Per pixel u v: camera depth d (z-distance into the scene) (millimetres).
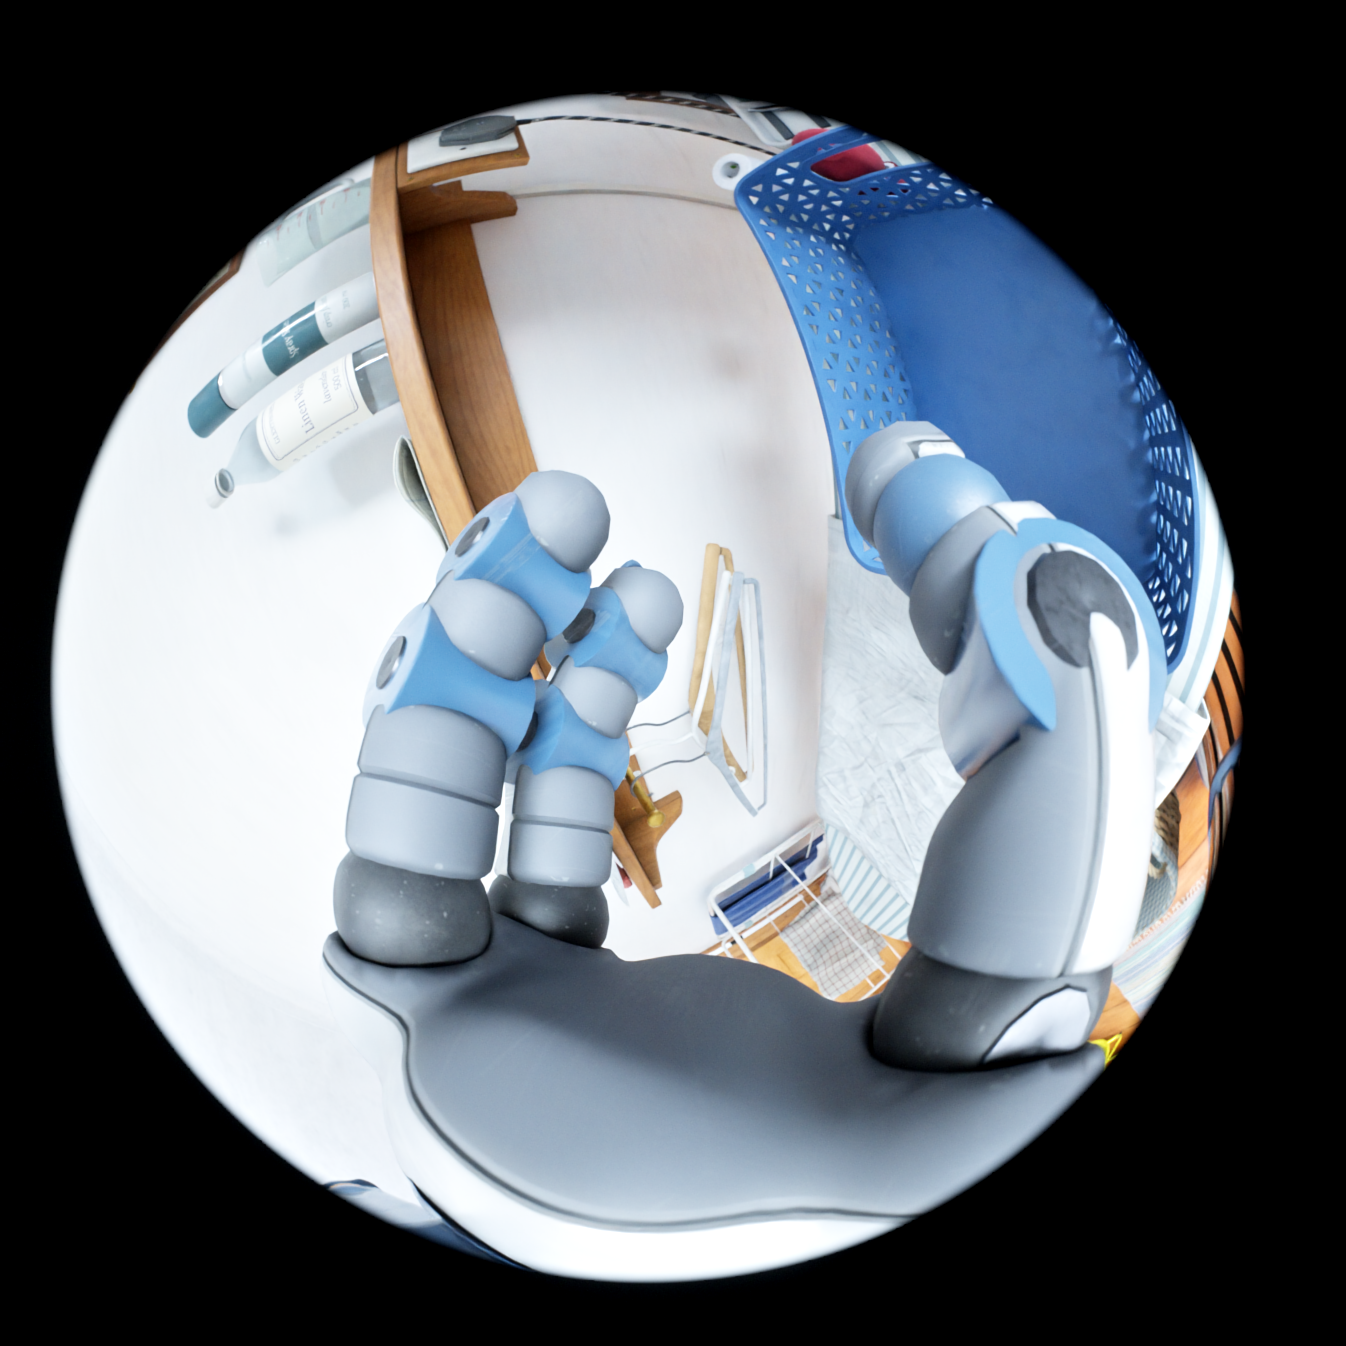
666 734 611
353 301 103
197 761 247
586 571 67
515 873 59
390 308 100
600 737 77
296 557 258
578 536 58
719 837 872
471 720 50
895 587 275
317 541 265
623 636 76
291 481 217
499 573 53
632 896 848
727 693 627
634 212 179
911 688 304
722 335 325
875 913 492
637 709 559
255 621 255
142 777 161
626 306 270
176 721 209
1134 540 56
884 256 85
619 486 389
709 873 963
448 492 187
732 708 652
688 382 350
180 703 209
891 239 67
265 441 126
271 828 354
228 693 259
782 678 676
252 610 248
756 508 477
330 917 477
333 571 289
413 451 169
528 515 54
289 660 298
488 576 53
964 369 111
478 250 163
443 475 181
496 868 65
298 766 351
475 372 246
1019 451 113
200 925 276
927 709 292
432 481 179
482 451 294
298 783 358
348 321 118
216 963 283
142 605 123
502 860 65
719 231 220
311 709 335
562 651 79
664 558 459
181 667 200
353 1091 395
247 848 335
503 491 324
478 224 134
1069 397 53
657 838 624
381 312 99
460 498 193
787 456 454
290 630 286
